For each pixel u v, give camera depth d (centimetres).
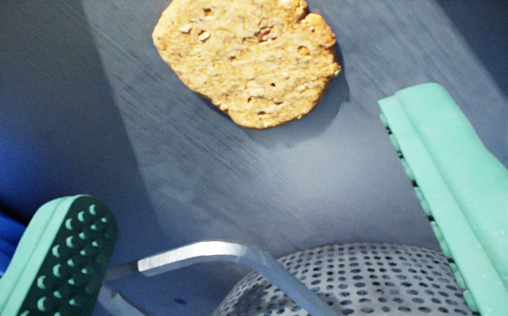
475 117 15.9
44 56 15.0
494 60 14.5
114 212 19.9
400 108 7.9
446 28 13.8
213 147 17.3
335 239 20.6
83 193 19.2
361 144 16.9
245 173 18.1
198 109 16.2
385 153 17.1
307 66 14.2
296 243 20.9
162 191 19.0
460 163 6.2
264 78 14.5
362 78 15.1
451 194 5.9
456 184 6.0
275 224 20.0
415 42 14.2
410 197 18.6
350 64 14.7
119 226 20.6
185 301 24.4
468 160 6.2
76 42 14.6
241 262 10.8
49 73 15.4
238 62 14.2
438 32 13.9
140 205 19.6
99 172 18.4
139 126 16.8
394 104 8.0
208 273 22.7
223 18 13.3
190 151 17.5
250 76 14.5
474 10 13.4
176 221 20.2
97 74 15.4
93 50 14.8
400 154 8.2
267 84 14.7
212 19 13.3
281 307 15.6
